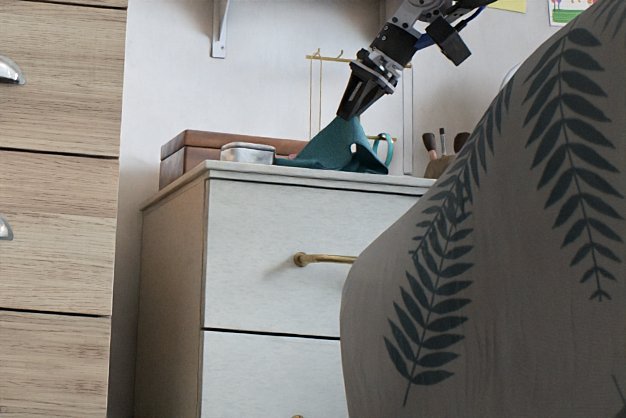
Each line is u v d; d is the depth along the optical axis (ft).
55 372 4.013
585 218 1.064
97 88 4.241
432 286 1.275
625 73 0.985
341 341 1.379
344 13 5.995
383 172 4.318
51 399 3.992
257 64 5.893
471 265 1.222
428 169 5.443
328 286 4.199
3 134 4.173
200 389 4.095
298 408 4.096
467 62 6.001
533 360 1.139
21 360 4.011
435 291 1.269
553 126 1.097
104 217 4.143
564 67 1.082
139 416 5.244
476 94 5.968
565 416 1.088
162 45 5.867
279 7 5.969
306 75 5.905
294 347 4.141
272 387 4.103
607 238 1.036
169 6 5.915
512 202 1.165
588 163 1.048
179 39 5.882
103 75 4.254
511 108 1.174
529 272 1.144
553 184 1.105
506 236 1.174
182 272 4.558
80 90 4.234
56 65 4.245
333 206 4.264
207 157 5.073
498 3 6.082
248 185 4.251
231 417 4.068
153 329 5.080
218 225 4.209
